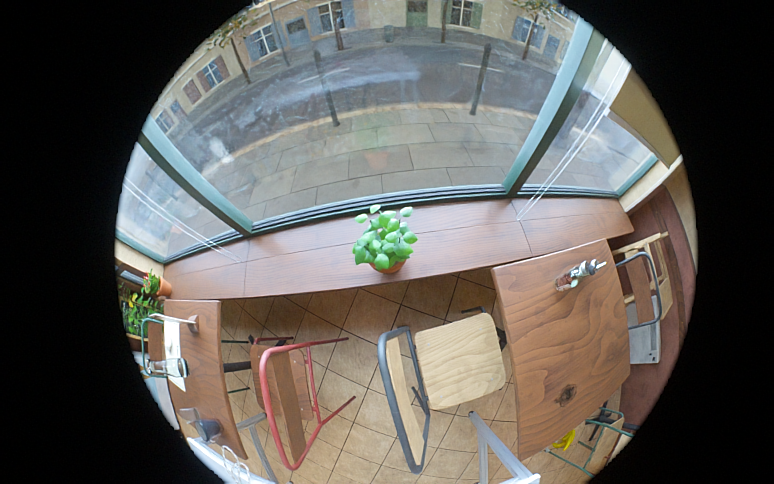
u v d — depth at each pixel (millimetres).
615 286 481
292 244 686
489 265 651
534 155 513
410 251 459
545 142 452
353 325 1164
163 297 558
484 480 544
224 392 356
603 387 335
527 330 456
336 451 801
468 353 695
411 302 1219
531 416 352
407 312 1196
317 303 1212
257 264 656
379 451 823
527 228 705
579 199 780
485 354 690
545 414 346
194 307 460
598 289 484
